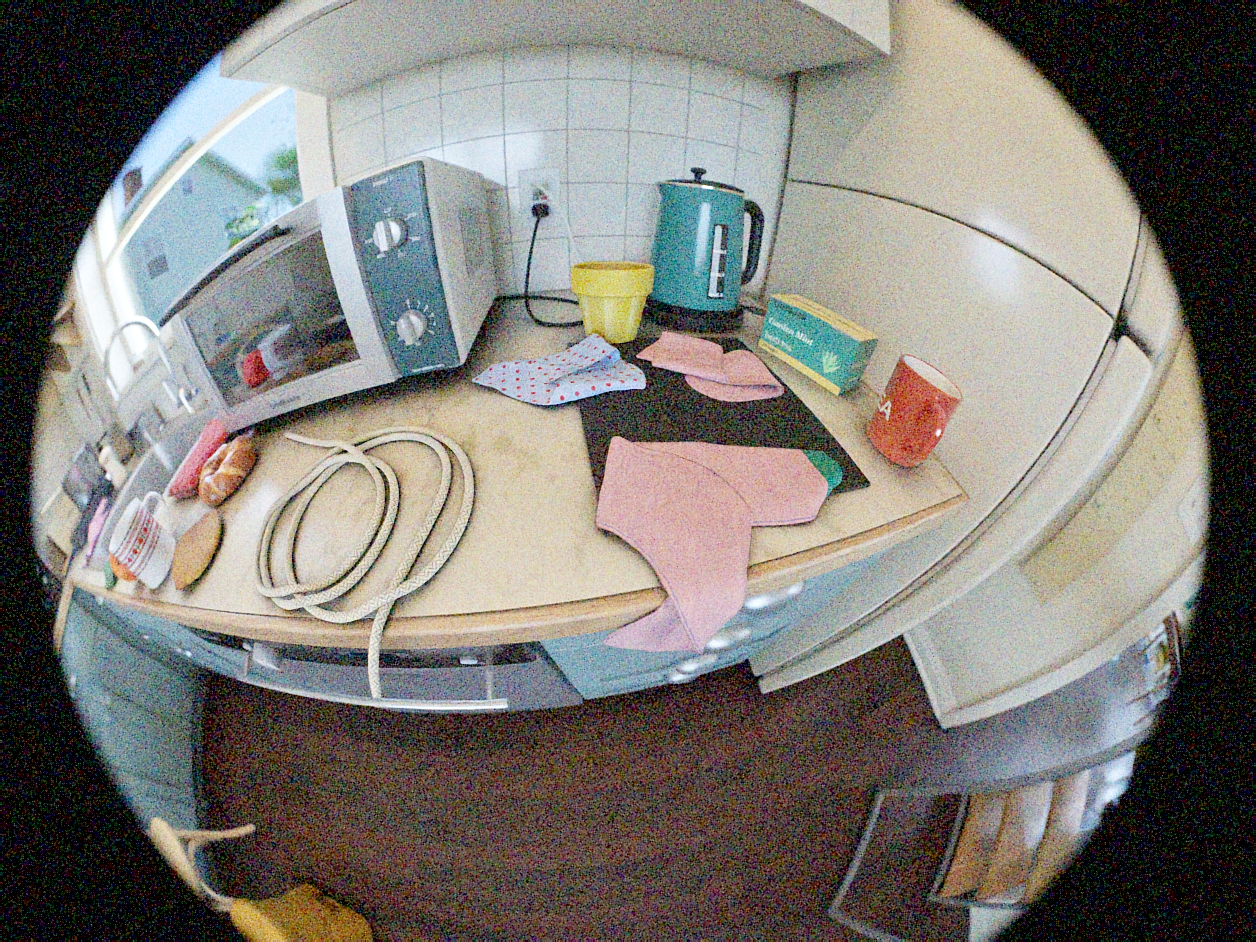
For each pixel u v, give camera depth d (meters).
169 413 0.353
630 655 0.411
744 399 0.317
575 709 0.852
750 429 0.288
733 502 0.222
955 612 0.730
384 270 0.216
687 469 0.244
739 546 0.195
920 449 0.221
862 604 0.471
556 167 0.399
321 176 0.249
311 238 0.273
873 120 0.184
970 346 0.227
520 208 0.445
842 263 0.391
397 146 0.280
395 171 0.152
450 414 0.299
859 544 0.210
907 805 0.487
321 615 0.150
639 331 0.435
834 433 0.299
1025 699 0.339
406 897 0.305
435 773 0.655
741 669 0.936
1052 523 0.378
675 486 0.229
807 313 0.335
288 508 0.211
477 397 0.318
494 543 0.206
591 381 0.308
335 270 0.195
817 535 0.215
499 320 0.469
